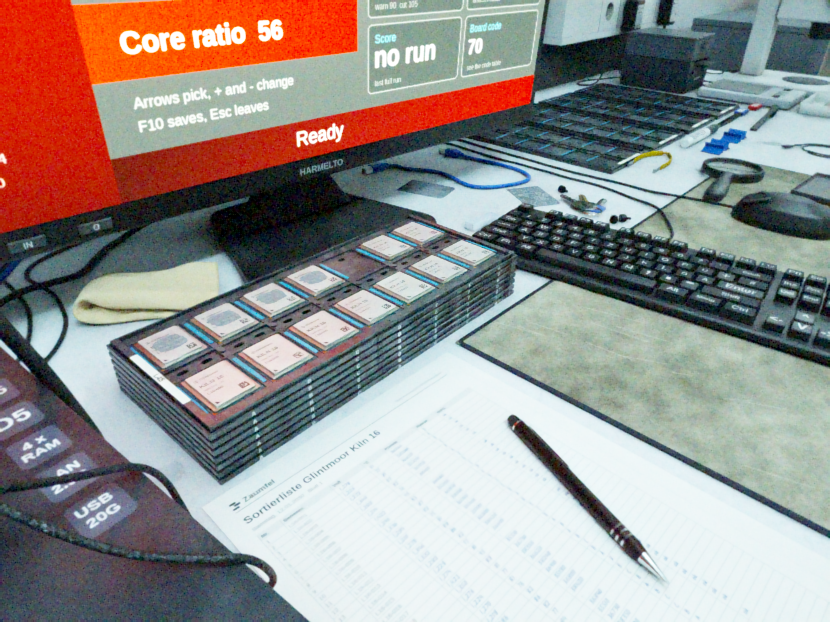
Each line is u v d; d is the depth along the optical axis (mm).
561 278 585
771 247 663
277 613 189
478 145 983
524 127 1082
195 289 535
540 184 834
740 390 448
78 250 638
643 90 1362
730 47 1737
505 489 366
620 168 891
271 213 654
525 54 768
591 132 1060
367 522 343
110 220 488
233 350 419
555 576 316
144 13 440
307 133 587
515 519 347
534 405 433
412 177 852
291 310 462
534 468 381
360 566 319
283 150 576
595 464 384
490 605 301
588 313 539
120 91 452
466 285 501
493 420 418
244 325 439
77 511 222
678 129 1075
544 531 340
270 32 515
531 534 338
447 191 806
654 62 1366
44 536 212
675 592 309
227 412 361
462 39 678
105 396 436
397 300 478
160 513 222
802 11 1330
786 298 532
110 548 190
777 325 491
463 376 461
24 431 257
